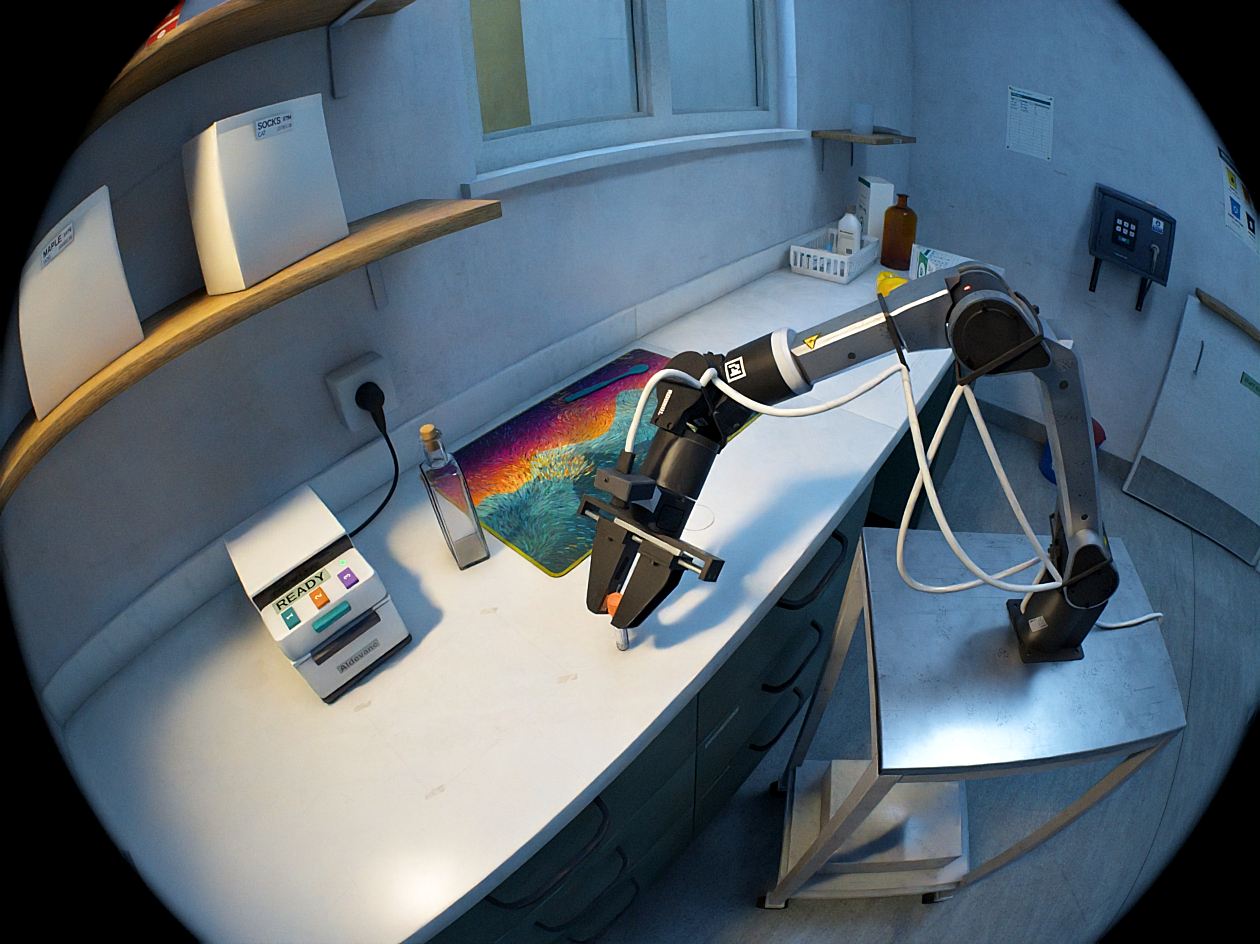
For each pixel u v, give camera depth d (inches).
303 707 19.31
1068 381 13.72
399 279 28.01
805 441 32.53
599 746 18.51
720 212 47.70
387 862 14.41
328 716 19.09
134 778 14.15
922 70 70.99
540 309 36.75
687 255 46.48
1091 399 79.35
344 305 26.03
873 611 22.76
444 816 16.11
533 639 22.48
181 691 18.96
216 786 15.45
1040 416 88.41
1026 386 87.99
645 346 43.64
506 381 36.05
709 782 34.03
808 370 17.29
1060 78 54.95
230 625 22.59
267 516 21.24
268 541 19.94
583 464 31.74
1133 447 76.20
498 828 15.88
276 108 15.00
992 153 71.49
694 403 18.62
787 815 39.48
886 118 69.27
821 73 51.81
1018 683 18.68
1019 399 90.14
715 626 22.60
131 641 19.71
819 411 15.63
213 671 20.22
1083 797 20.25
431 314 30.50
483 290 32.67
